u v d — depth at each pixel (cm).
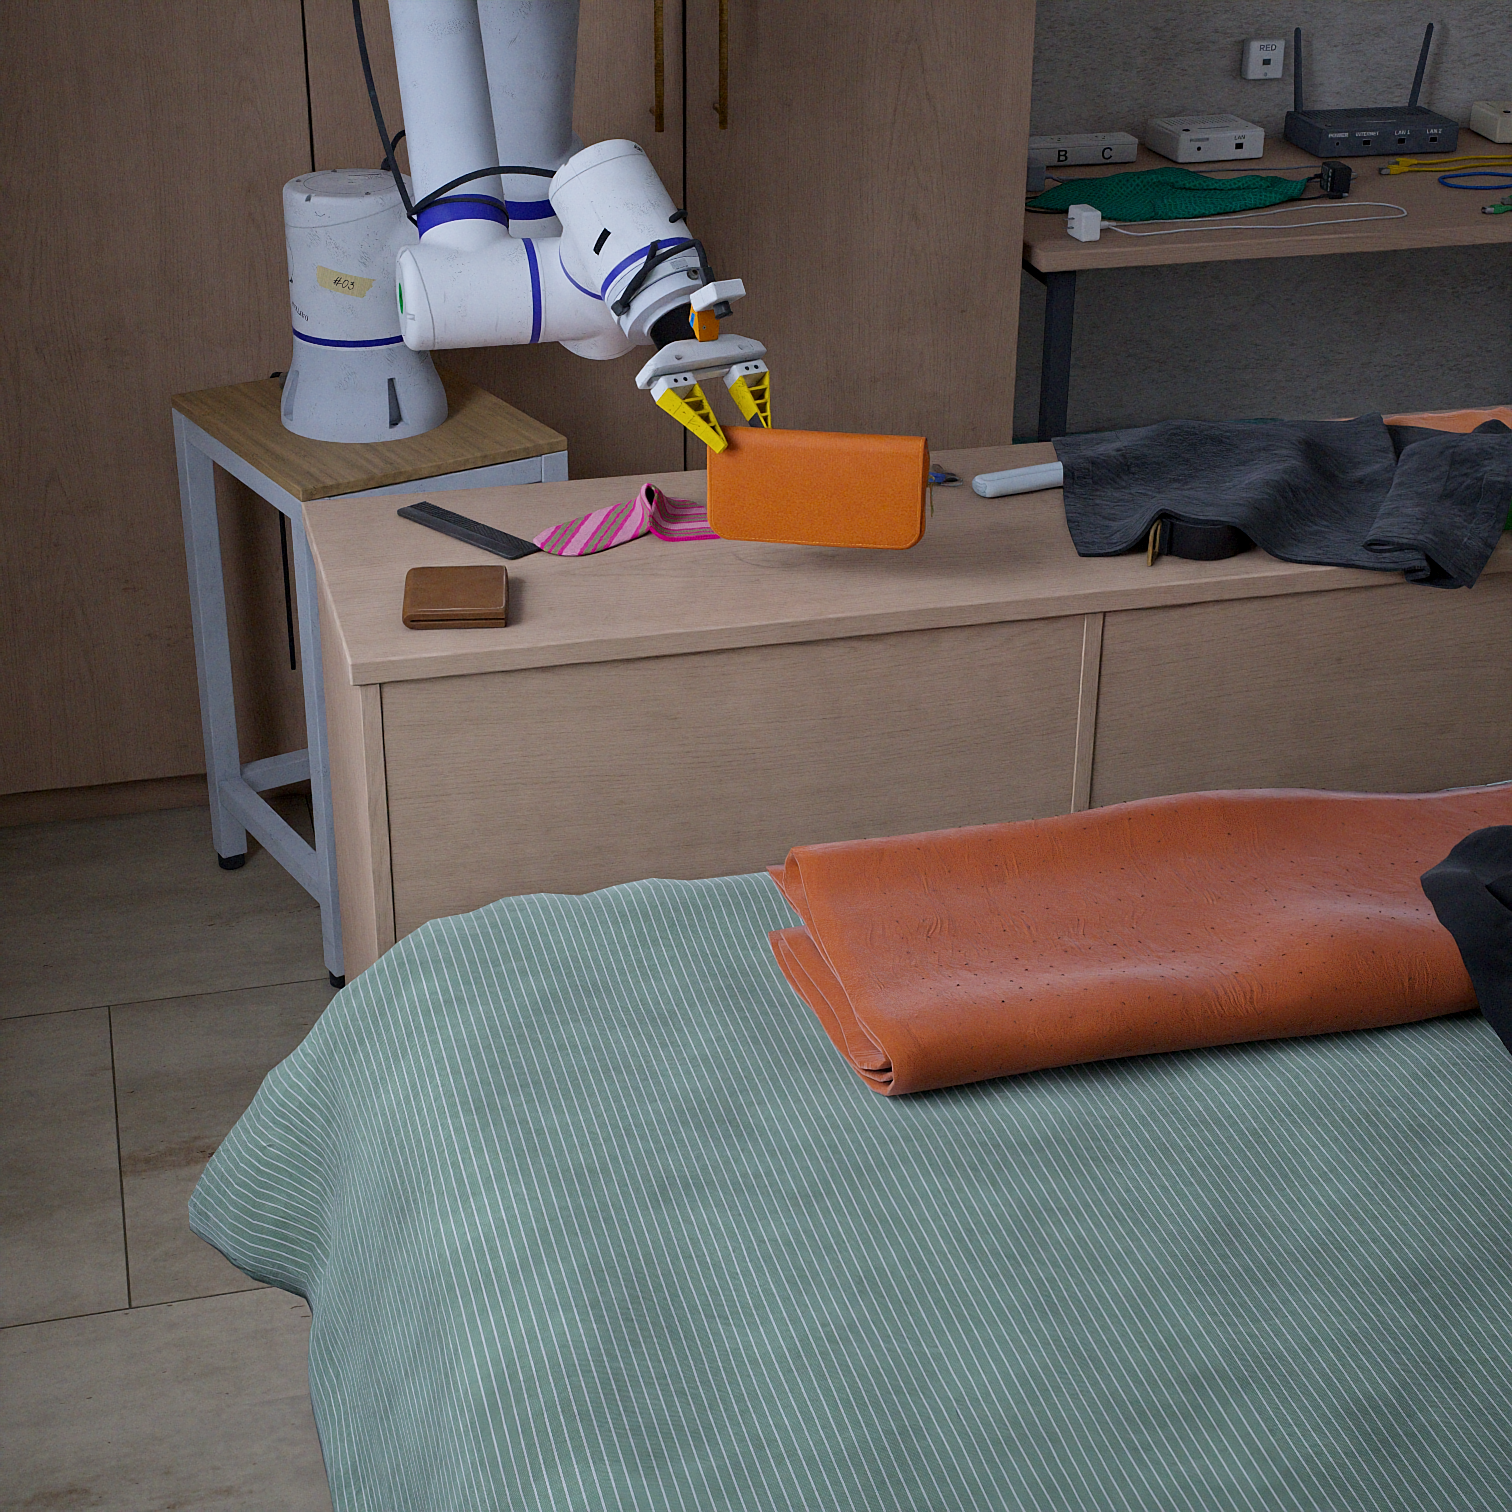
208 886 337.1
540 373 338.7
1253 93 411.0
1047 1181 181.8
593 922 212.7
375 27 314.0
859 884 211.5
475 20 247.2
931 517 250.3
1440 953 200.0
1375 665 246.3
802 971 206.5
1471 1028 201.9
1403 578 242.1
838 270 343.5
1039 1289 170.8
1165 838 219.1
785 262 341.1
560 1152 183.1
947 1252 174.4
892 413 354.7
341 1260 199.4
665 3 322.1
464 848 228.7
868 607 229.5
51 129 309.1
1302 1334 166.9
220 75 311.6
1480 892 203.8
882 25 330.7
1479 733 253.2
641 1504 150.8
